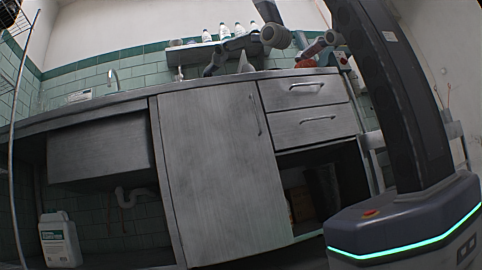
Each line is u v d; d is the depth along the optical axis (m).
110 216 1.432
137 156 0.957
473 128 1.803
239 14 2.024
